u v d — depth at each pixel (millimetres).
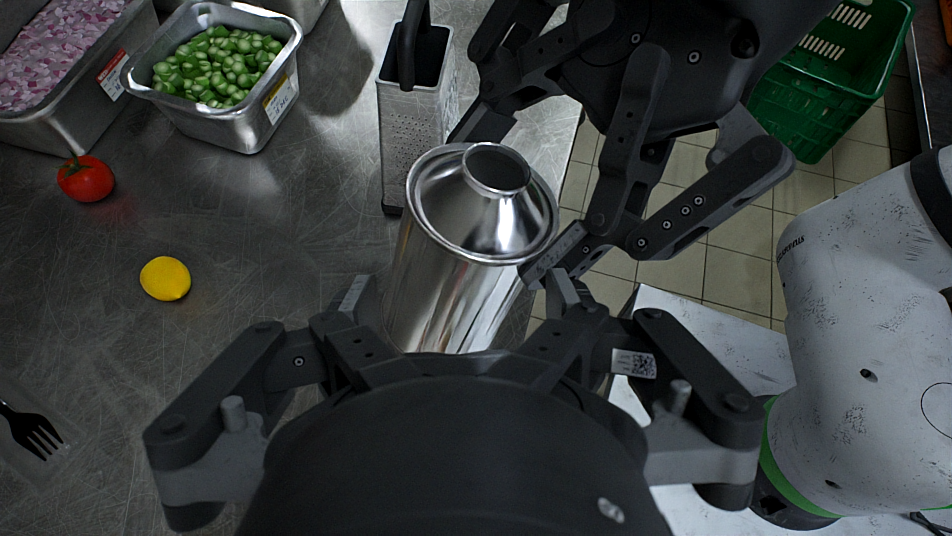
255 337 157
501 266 210
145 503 481
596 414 119
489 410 78
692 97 181
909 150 1886
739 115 178
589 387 162
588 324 158
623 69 196
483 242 209
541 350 137
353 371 128
